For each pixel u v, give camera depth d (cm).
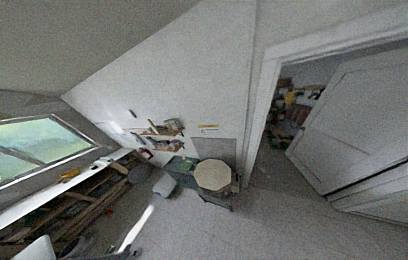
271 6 30.0
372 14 25.4
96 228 123.1
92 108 119.3
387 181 66.0
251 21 33.3
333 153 99.3
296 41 32.5
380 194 69.7
